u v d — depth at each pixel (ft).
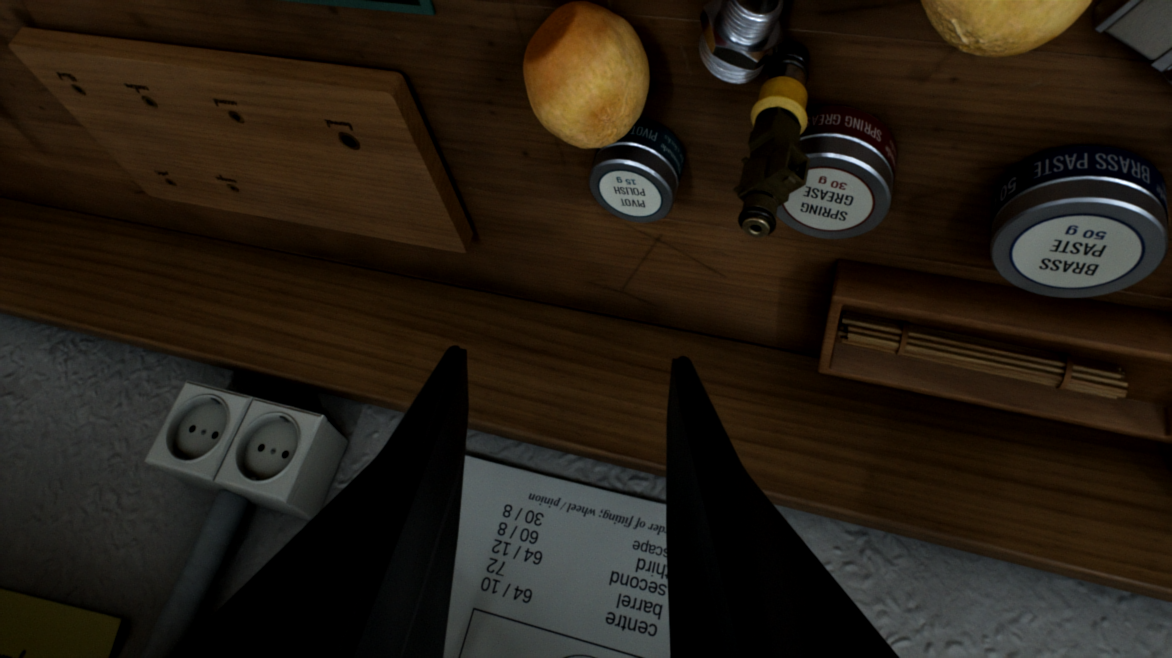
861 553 1.495
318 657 0.248
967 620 1.416
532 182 1.398
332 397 1.825
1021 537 1.386
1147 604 1.385
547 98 0.972
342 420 1.793
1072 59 0.895
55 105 1.672
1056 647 1.376
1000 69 0.933
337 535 0.293
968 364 1.354
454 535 0.403
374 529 0.296
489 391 1.674
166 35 1.355
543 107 0.985
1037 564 1.379
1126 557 1.346
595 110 0.967
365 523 0.299
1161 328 1.183
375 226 1.588
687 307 1.599
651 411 1.598
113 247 2.027
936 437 1.488
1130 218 0.948
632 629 1.485
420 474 0.327
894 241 1.245
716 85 1.084
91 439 1.870
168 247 1.998
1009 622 1.404
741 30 0.896
